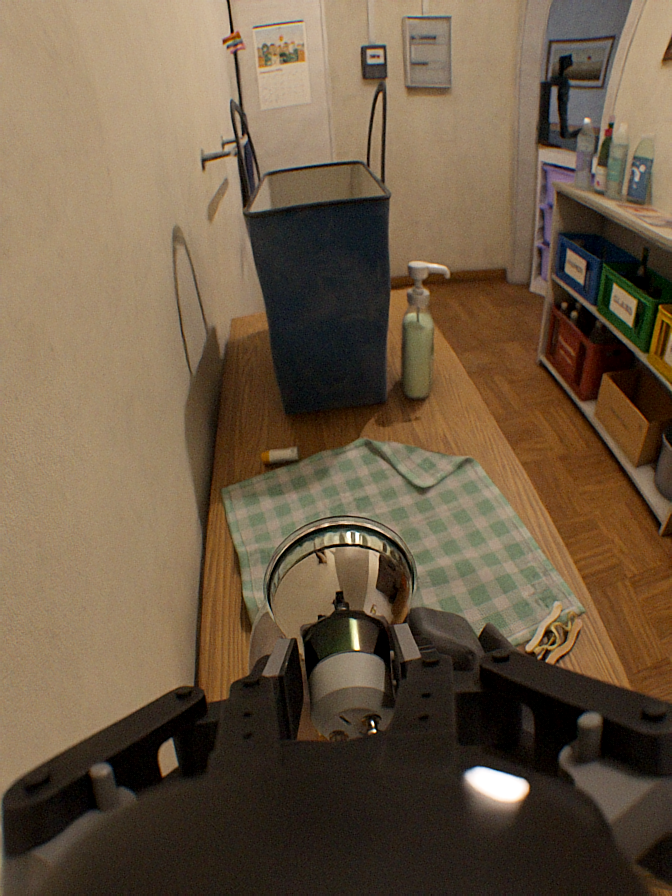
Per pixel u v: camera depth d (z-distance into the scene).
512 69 2.328
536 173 2.682
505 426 2.013
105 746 0.081
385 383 0.645
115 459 0.322
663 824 0.060
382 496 0.537
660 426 1.568
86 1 0.291
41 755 0.165
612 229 1.850
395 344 0.784
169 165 0.529
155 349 0.449
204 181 0.799
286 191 0.745
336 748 0.083
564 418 2.025
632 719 0.067
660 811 0.060
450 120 2.534
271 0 1.466
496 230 3.031
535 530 0.482
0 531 0.168
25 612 0.179
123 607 0.298
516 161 2.620
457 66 2.314
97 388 0.299
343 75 2.294
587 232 1.936
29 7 0.222
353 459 0.585
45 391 0.223
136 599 0.325
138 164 0.399
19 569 0.180
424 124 2.540
